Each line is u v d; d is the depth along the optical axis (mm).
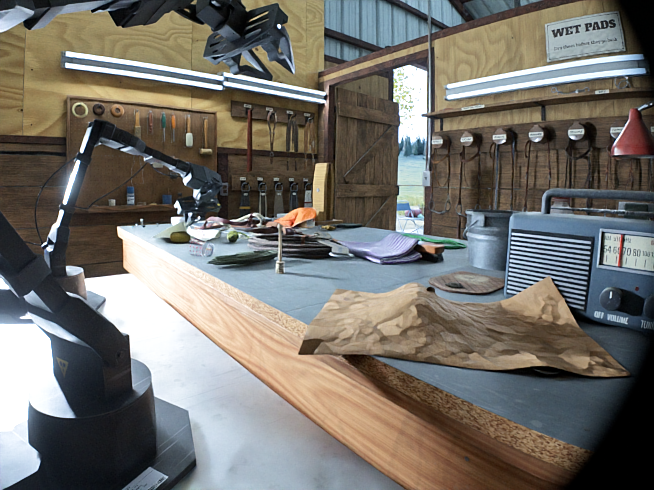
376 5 4204
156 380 506
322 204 1713
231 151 3137
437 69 2555
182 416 411
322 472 335
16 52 2197
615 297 415
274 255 911
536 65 1989
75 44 2399
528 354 383
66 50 2371
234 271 803
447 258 956
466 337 424
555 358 368
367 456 436
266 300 605
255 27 492
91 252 2559
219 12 472
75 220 2487
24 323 686
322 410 509
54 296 295
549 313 497
